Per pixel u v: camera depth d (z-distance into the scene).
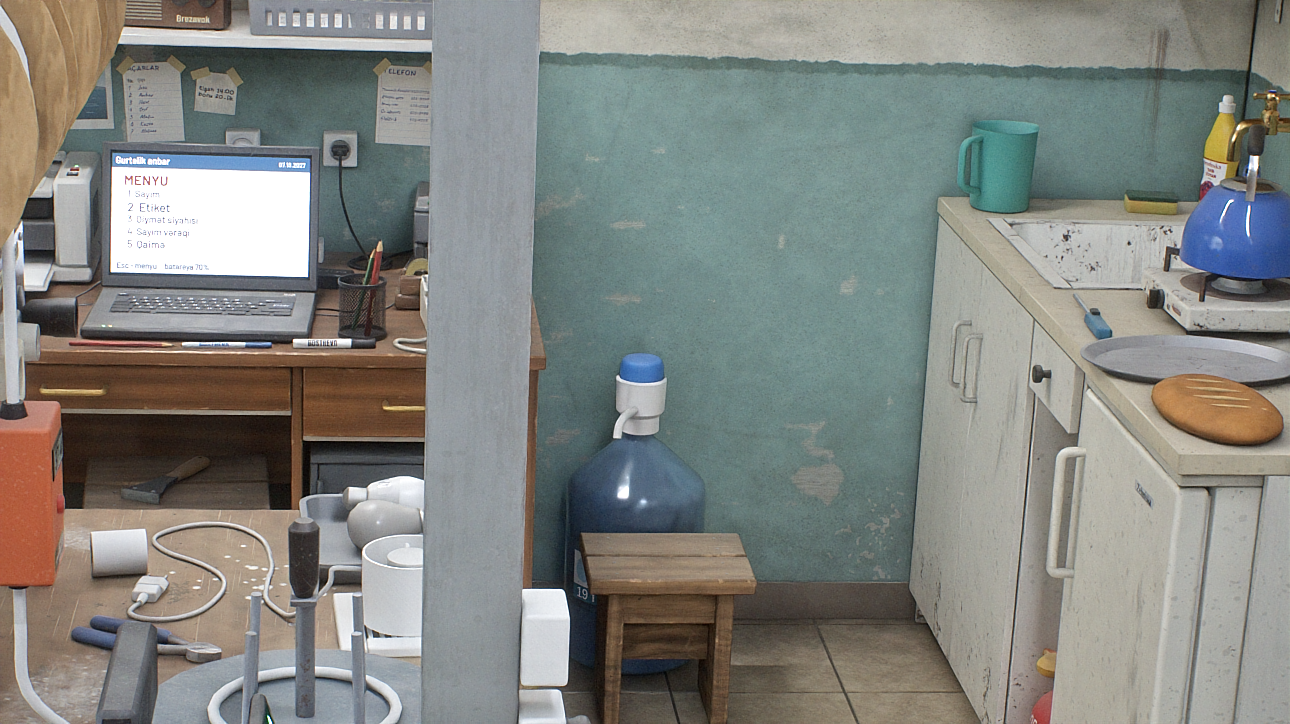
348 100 4.700
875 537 5.079
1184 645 3.529
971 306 4.603
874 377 4.976
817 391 4.972
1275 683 3.529
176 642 2.521
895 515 5.069
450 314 1.950
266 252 4.386
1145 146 4.892
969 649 4.590
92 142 4.673
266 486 4.419
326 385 4.159
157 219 4.368
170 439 4.798
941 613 4.816
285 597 2.669
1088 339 3.933
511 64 1.896
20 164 1.973
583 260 4.841
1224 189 3.970
